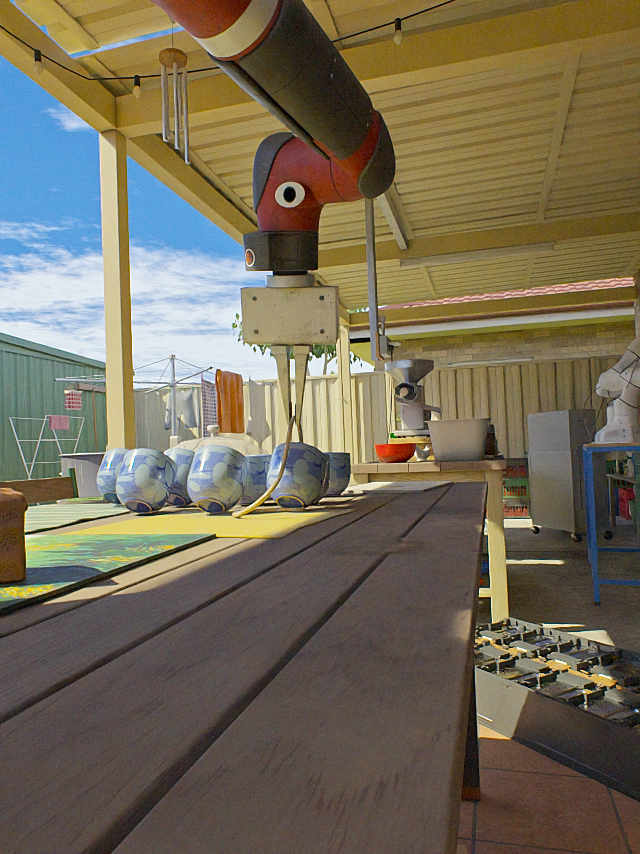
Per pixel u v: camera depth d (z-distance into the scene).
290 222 0.836
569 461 5.206
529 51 2.493
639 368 3.212
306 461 0.940
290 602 0.386
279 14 0.538
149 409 8.755
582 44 2.462
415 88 3.154
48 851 0.149
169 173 3.448
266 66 0.563
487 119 3.496
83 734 0.212
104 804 0.168
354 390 7.972
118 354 2.932
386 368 3.225
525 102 3.358
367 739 0.200
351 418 7.826
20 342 6.613
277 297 0.882
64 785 0.179
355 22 2.643
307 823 0.156
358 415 7.978
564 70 3.074
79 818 0.162
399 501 1.081
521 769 1.604
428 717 0.214
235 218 4.340
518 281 7.064
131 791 0.174
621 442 3.222
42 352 6.984
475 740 1.472
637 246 6.010
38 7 2.474
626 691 1.733
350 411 7.812
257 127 3.438
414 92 3.189
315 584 0.435
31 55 2.410
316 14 2.560
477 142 3.788
